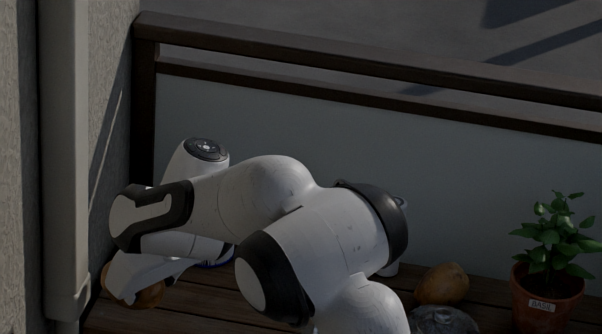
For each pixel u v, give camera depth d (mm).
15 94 1852
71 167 1996
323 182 2522
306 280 1501
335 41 2398
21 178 1938
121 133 2469
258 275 1494
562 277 2365
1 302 1940
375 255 1546
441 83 2338
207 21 2427
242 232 1639
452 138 2423
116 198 1884
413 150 2451
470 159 2437
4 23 1763
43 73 1922
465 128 2408
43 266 2102
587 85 2326
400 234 1560
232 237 1675
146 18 2417
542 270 2378
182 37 2390
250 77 2428
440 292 2364
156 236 1854
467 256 2543
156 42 2409
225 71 2435
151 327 2299
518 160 2419
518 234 2284
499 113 2379
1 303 1941
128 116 2500
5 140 1842
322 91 2414
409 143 2445
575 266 2307
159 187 1774
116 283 2016
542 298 2267
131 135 2547
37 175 2010
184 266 2119
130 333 2280
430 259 2562
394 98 2397
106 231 2478
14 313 2010
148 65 2448
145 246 1863
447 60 2367
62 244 2070
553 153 2399
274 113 2468
